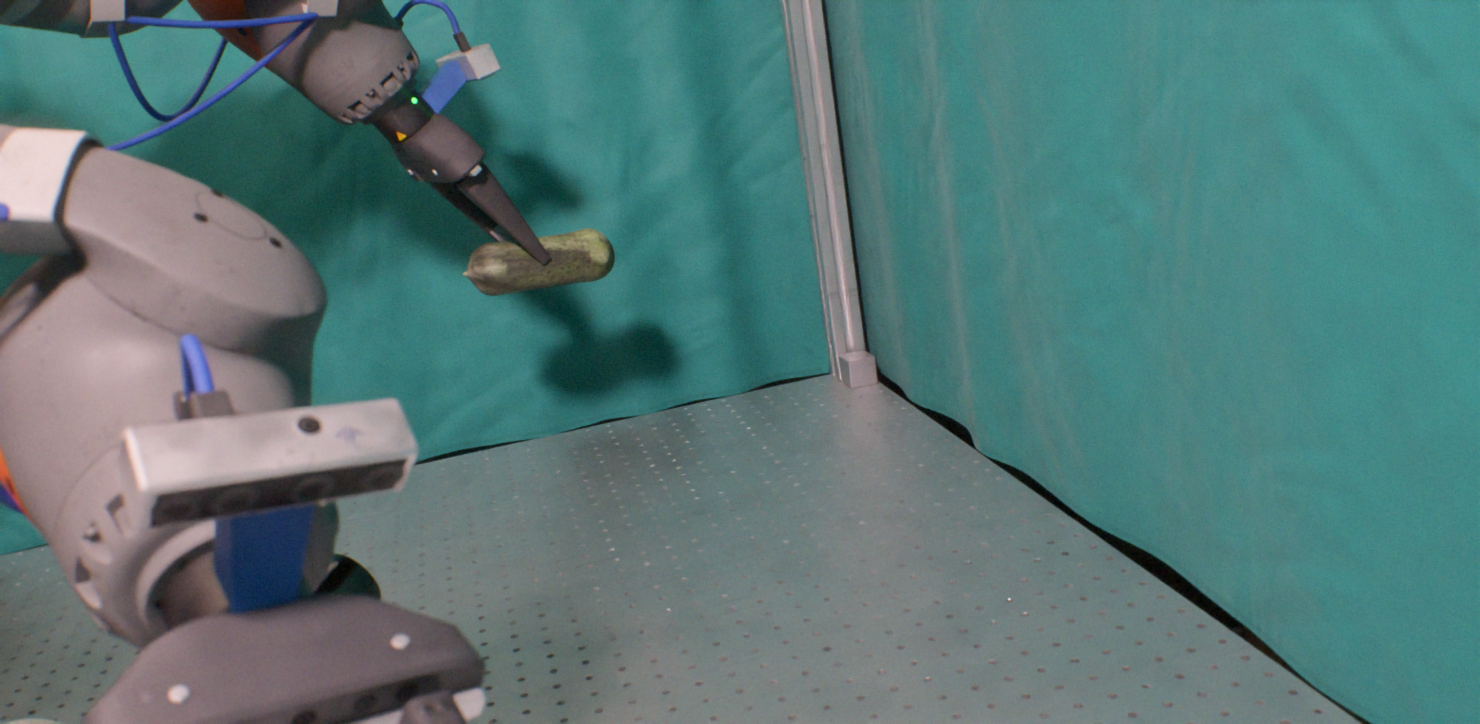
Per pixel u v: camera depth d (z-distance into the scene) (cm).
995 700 84.5
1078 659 87.9
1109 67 91.9
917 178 132.7
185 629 42.4
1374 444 71.0
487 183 114.9
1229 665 84.5
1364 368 70.5
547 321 151.2
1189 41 81.1
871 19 133.1
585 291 152.4
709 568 110.6
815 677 90.5
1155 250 91.1
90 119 134.6
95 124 134.9
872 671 90.2
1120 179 93.7
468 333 150.1
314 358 145.5
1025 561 103.2
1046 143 101.2
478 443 154.0
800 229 157.1
